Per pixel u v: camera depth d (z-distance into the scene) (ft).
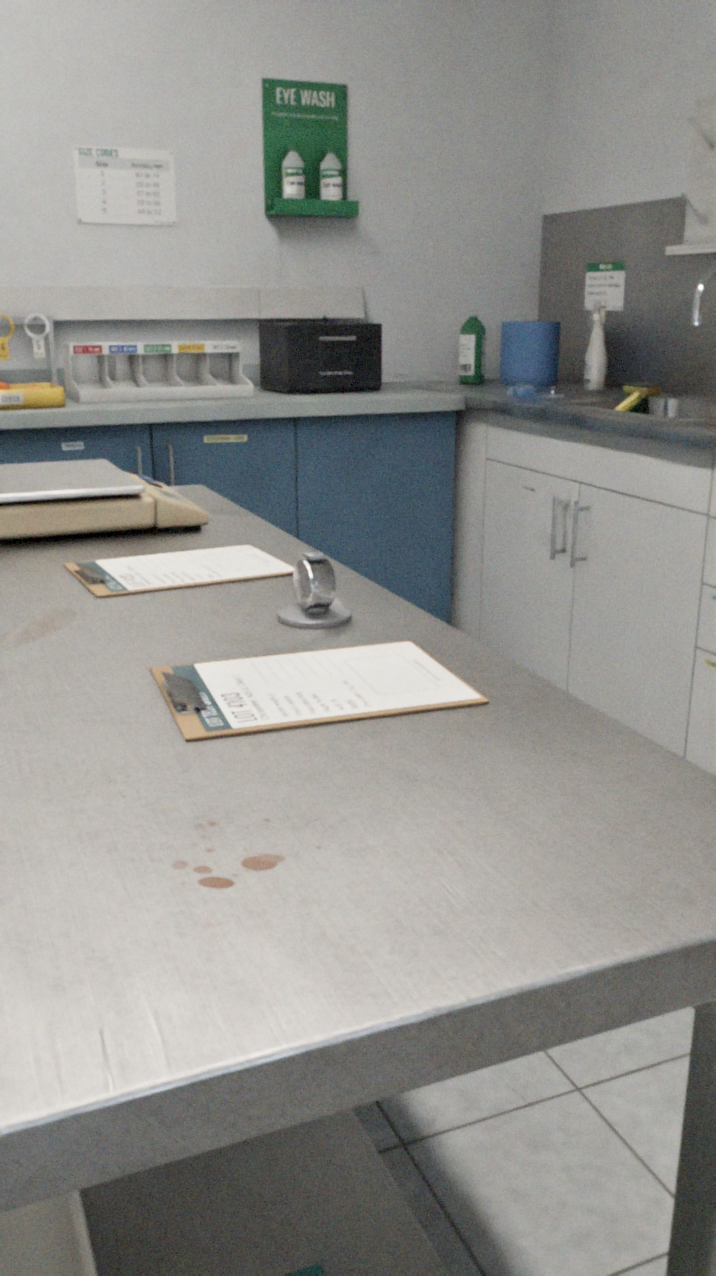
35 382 10.625
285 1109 1.447
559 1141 5.143
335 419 9.972
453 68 11.421
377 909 1.751
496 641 10.537
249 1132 1.435
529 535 9.749
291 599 3.587
